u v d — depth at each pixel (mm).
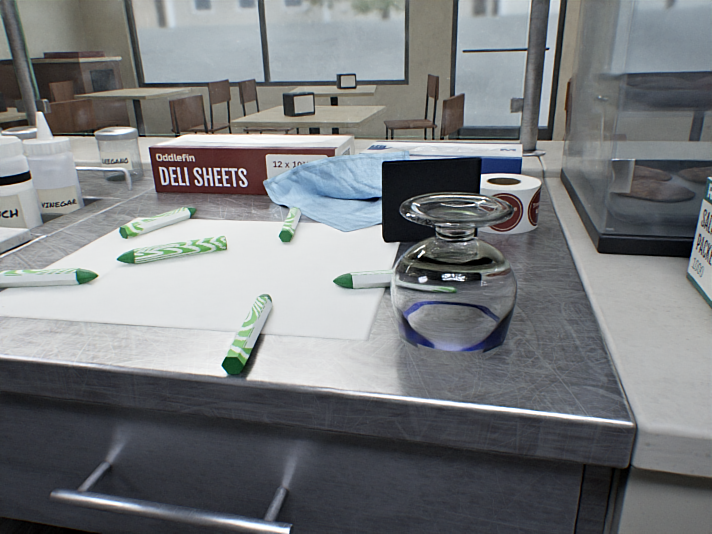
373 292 533
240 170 876
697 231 523
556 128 5330
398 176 632
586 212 685
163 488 476
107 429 465
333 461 424
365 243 662
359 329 465
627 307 490
